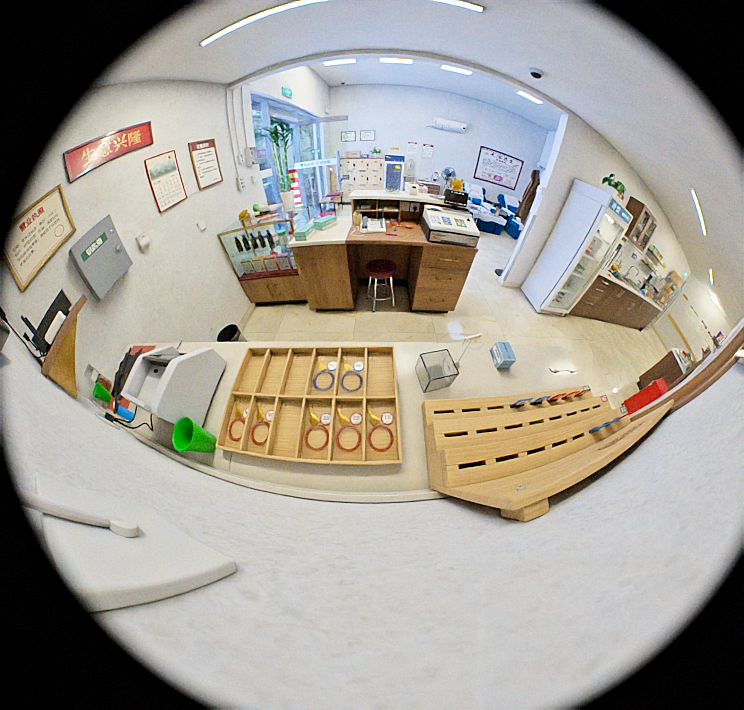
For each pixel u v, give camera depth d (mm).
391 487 348
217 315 1318
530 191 1551
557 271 1727
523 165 3499
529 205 1704
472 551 81
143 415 317
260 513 143
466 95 2041
